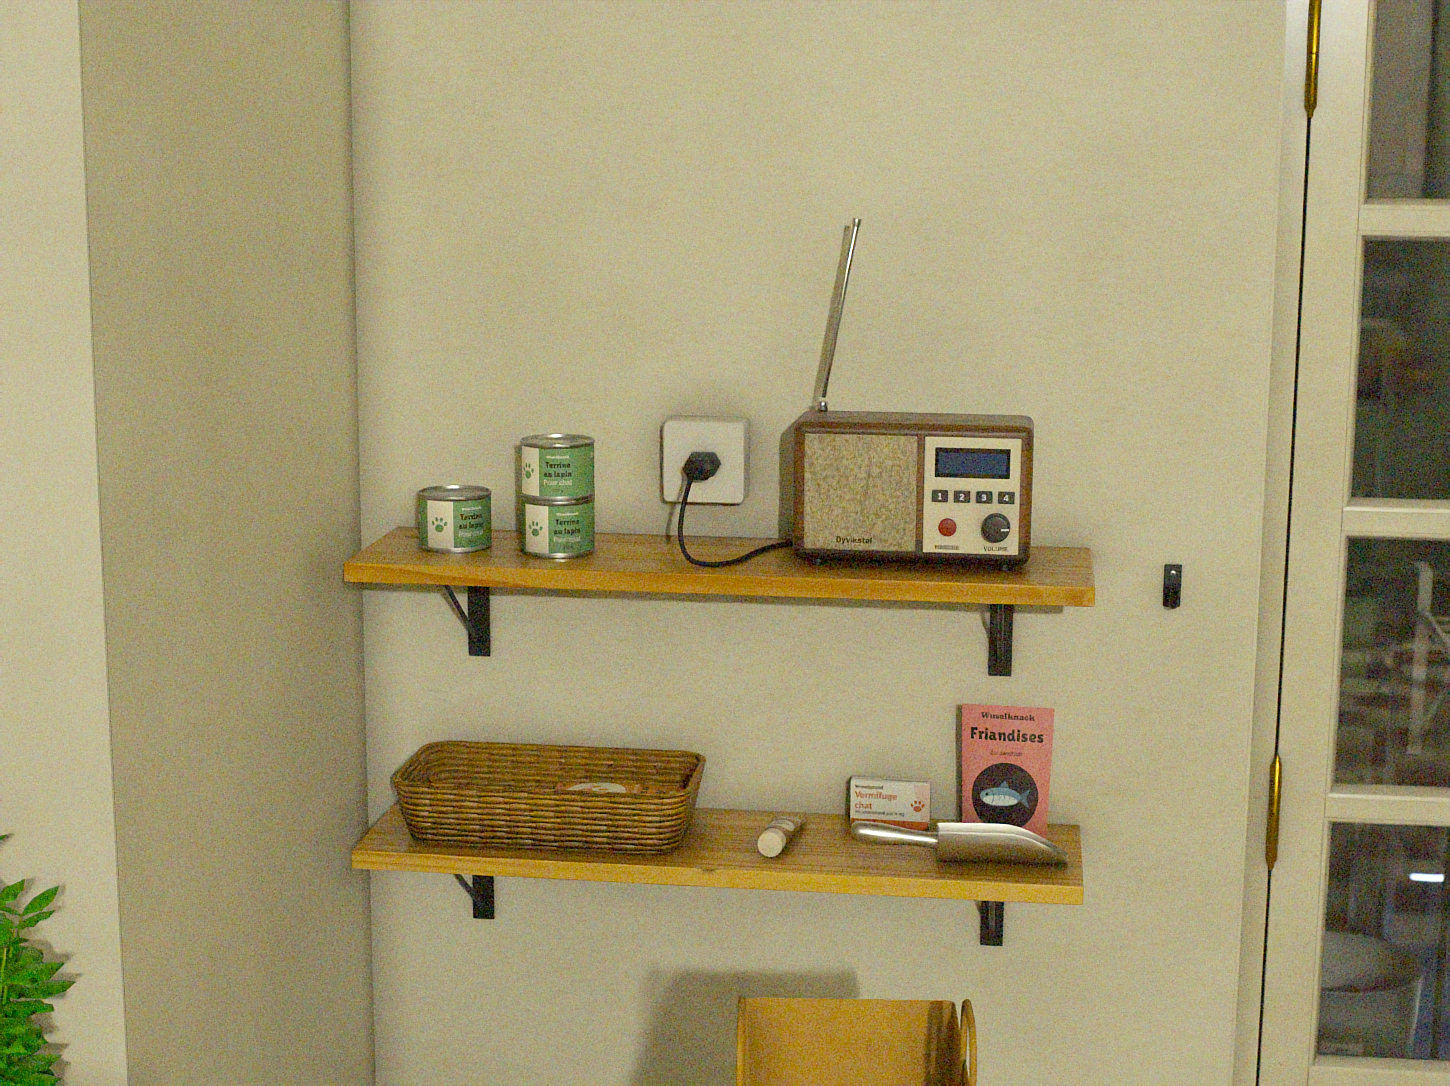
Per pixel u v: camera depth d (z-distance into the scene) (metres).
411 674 2.523
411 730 2.535
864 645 2.450
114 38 1.785
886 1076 1.857
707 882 2.311
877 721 2.464
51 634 1.812
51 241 1.751
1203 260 2.328
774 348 2.403
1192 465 2.368
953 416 2.306
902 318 2.380
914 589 2.227
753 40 2.346
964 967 2.502
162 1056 1.954
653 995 2.556
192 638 1.999
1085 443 2.379
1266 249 2.318
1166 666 2.411
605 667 2.492
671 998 2.554
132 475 1.852
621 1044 2.573
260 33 2.122
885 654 2.449
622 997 2.562
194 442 1.989
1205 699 2.412
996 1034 2.512
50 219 1.748
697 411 2.426
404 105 2.406
